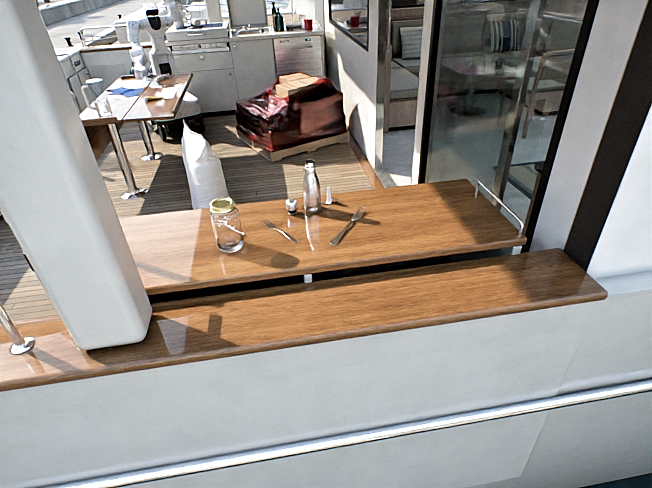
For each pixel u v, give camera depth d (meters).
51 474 1.302
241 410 1.276
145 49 5.297
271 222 1.487
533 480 2.098
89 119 2.990
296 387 1.257
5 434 1.169
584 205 1.268
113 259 0.966
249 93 5.198
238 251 1.348
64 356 1.093
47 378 1.045
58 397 1.121
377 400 1.359
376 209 1.530
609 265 1.293
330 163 3.986
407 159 3.986
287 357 1.176
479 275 1.291
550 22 5.224
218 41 4.810
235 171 3.929
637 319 1.339
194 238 1.422
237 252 1.343
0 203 0.839
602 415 1.669
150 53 4.325
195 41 4.773
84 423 1.196
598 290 1.212
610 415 1.680
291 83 4.131
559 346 1.353
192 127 5.028
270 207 1.576
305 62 5.101
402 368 1.287
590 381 1.508
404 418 1.442
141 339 1.105
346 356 1.214
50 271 0.939
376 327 1.136
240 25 5.367
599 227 1.220
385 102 4.380
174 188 3.689
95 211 0.900
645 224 1.221
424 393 1.379
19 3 0.703
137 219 1.545
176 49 4.804
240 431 1.334
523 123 4.653
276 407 1.295
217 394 1.218
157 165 4.126
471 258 1.668
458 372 1.344
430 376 1.333
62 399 1.127
